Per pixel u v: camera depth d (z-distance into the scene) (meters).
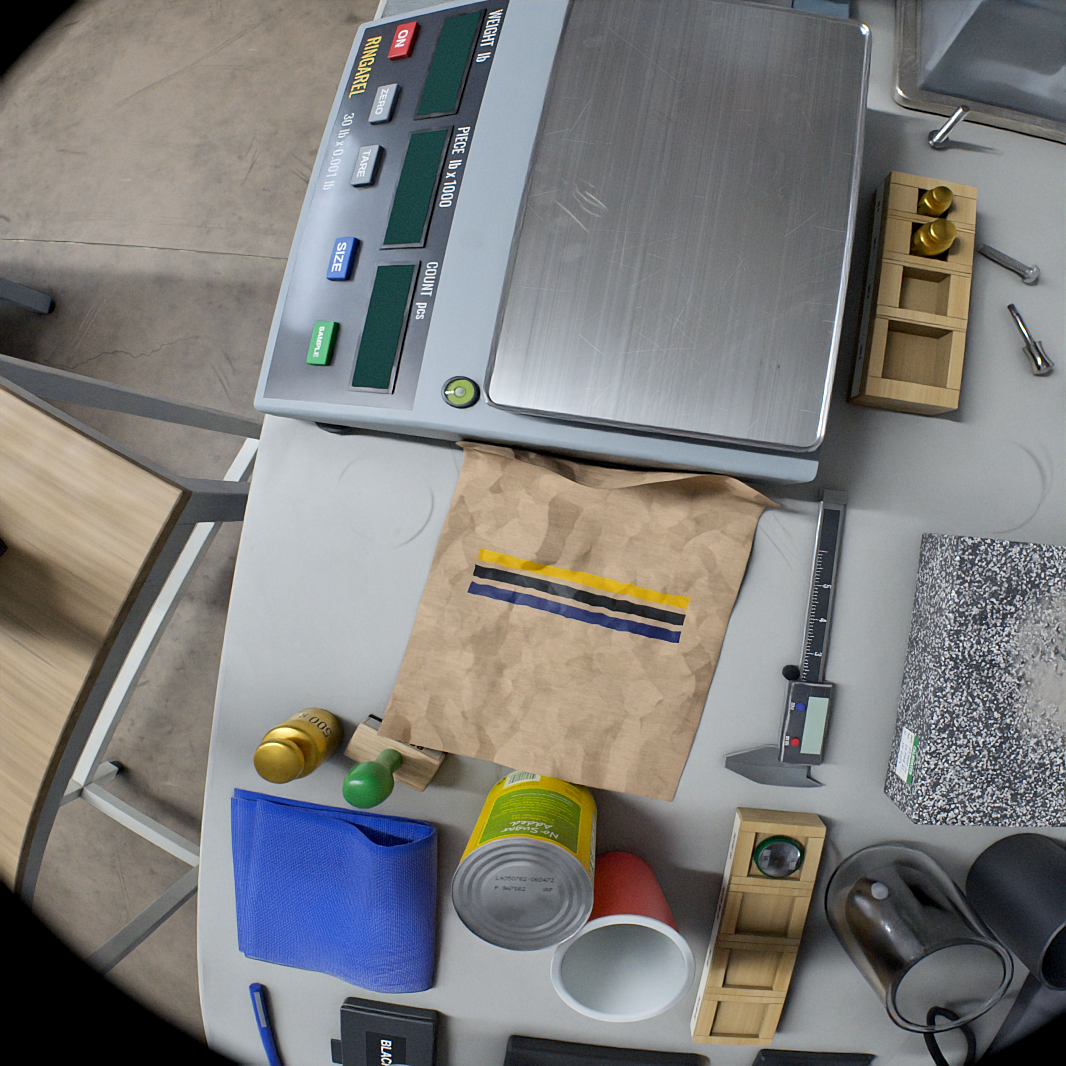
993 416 0.439
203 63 1.400
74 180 1.385
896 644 0.431
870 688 0.429
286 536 0.436
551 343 0.335
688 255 0.338
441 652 0.427
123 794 1.302
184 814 1.300
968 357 0.442
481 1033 0.415
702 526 0.430
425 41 0.389
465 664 0.425
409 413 0.356
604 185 0.340
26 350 1.361
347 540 0.436
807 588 0.433
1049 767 0.370
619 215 0.339
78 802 1.300
